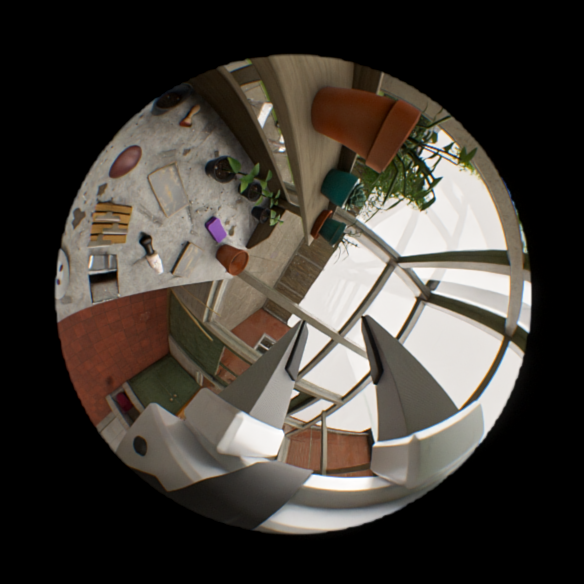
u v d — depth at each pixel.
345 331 0.694
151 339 0.821
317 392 0.847
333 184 0.170
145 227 0.125
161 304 0.880
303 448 1.172
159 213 0.142
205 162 0.148
